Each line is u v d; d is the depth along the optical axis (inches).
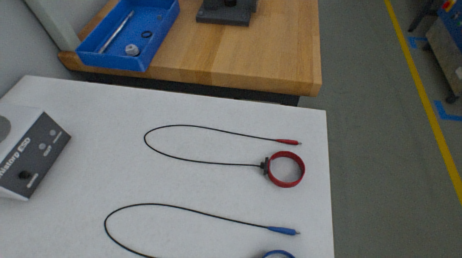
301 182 15.65
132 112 19.18
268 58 24.21
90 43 24.09
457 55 63.77
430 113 64.34
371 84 70.88
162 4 29.19
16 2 20.62
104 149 17.18
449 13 66.17
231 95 26.15
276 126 18.29
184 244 13.51
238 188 15.44
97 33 24.87
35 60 22.98
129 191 15.34
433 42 73.86
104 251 13.31
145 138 17.71
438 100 67.03
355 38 84.24
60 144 16.44
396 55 78.65
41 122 14.78
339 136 60.20
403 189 52.07
